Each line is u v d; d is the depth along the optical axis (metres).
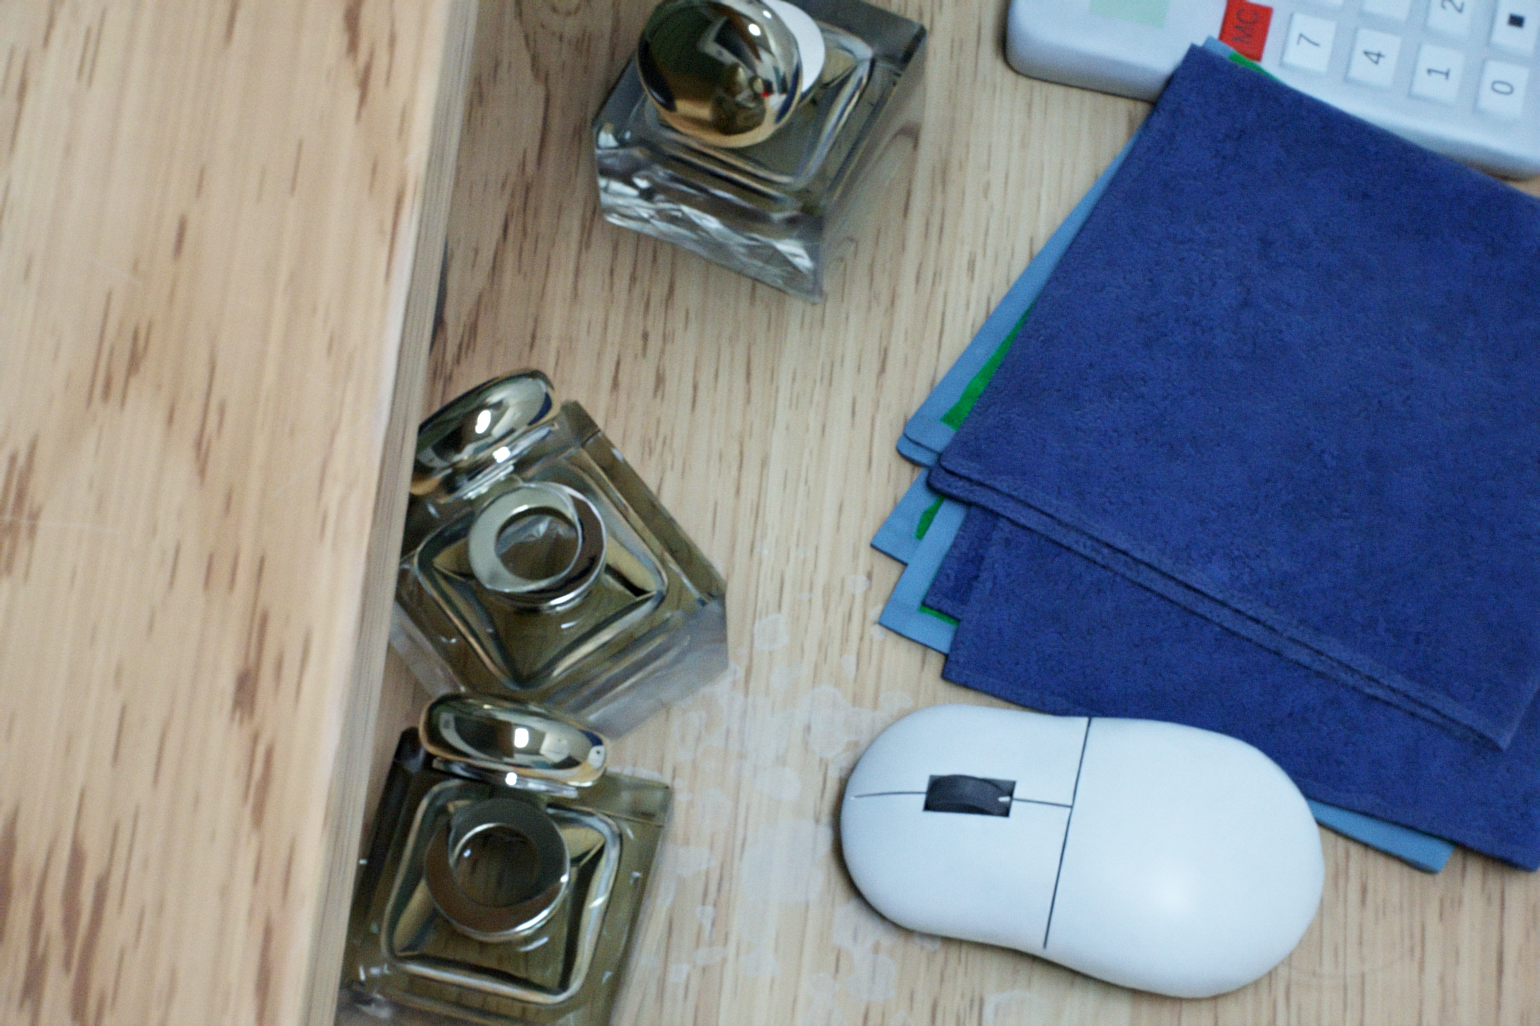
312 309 0.350
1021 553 0.882
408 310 0.353
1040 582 0.879
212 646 0.334
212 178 0.357
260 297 0.350
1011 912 0.824
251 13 0.365
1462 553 0.874
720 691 0.879
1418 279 0.909
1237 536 0.877
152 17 0.365
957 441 0.894
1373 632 0.865
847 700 0.878
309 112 0.360
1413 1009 0.841
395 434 0.350
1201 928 0.817
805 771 0.869
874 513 0.900
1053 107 0.954
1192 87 0.922
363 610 0.337
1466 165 0.940
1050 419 0.892
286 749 0.329
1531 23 0.945
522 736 0.771
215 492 0.341
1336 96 0.936
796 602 0.890
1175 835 0.821
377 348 0.348
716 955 0.849
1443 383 0.896
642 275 0.932
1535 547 0.875
